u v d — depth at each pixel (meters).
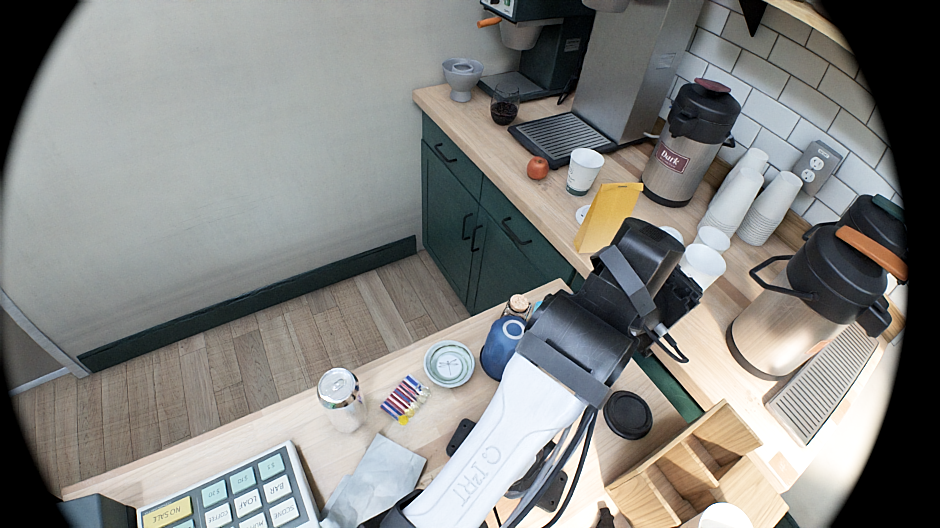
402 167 1.745
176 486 0.592
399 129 1.602
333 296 1.981
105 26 0.882
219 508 0.540
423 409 0.705
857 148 0.793
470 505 0.279
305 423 0.678
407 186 1.836
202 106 1.174
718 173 1.154
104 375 1.627
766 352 0.720
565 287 0.900
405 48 1.374
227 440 0.649
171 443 1.471
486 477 0.282
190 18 0.991
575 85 1.547
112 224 1.266
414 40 1.369
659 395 0.738
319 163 1.531
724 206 0.947
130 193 1.232
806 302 0.617
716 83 0.896
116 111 1.047
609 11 0.940
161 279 1.520
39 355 1.484
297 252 1.788
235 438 0.652
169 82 1.076
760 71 0.946
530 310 0.855
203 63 1.091
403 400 0.707
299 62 1.233
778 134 0.966
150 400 1.576
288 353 1.766
